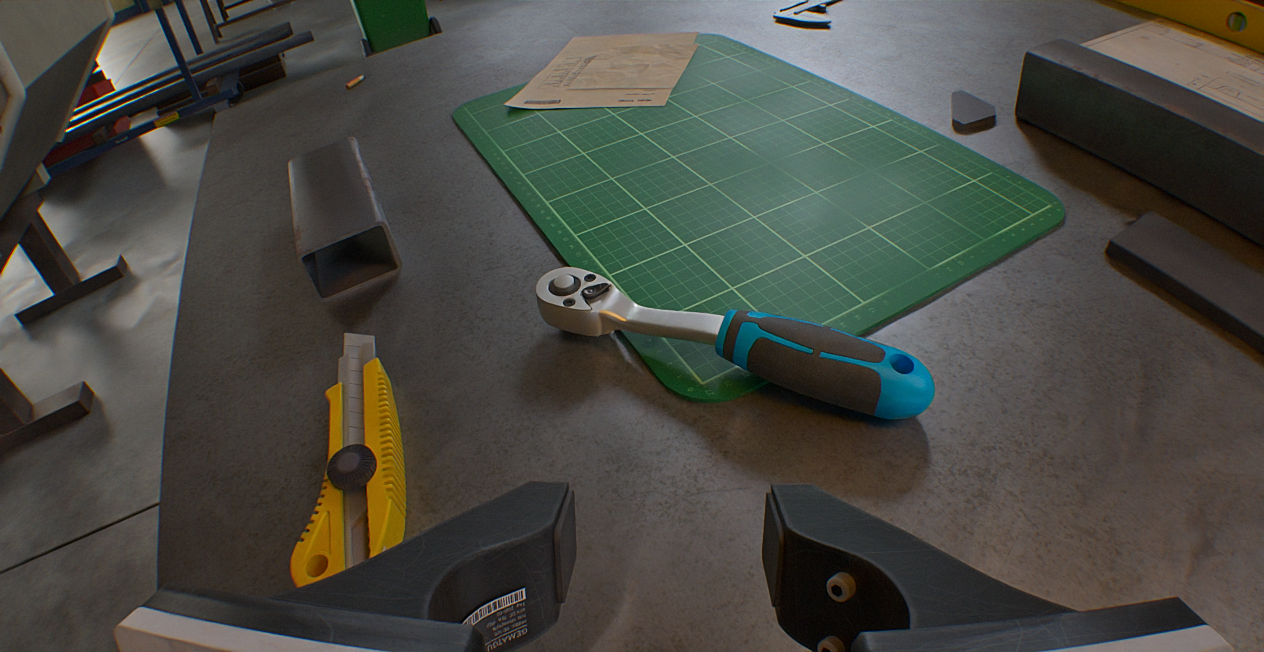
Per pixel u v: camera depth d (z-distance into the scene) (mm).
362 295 402
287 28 3514
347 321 383
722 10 757
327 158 476
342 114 660
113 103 3137
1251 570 193
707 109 534
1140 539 215
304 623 64
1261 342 267
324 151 488
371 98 682
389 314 383
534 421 307
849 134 476
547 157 502
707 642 218
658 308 353
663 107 547
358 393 318
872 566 95
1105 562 212
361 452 272
